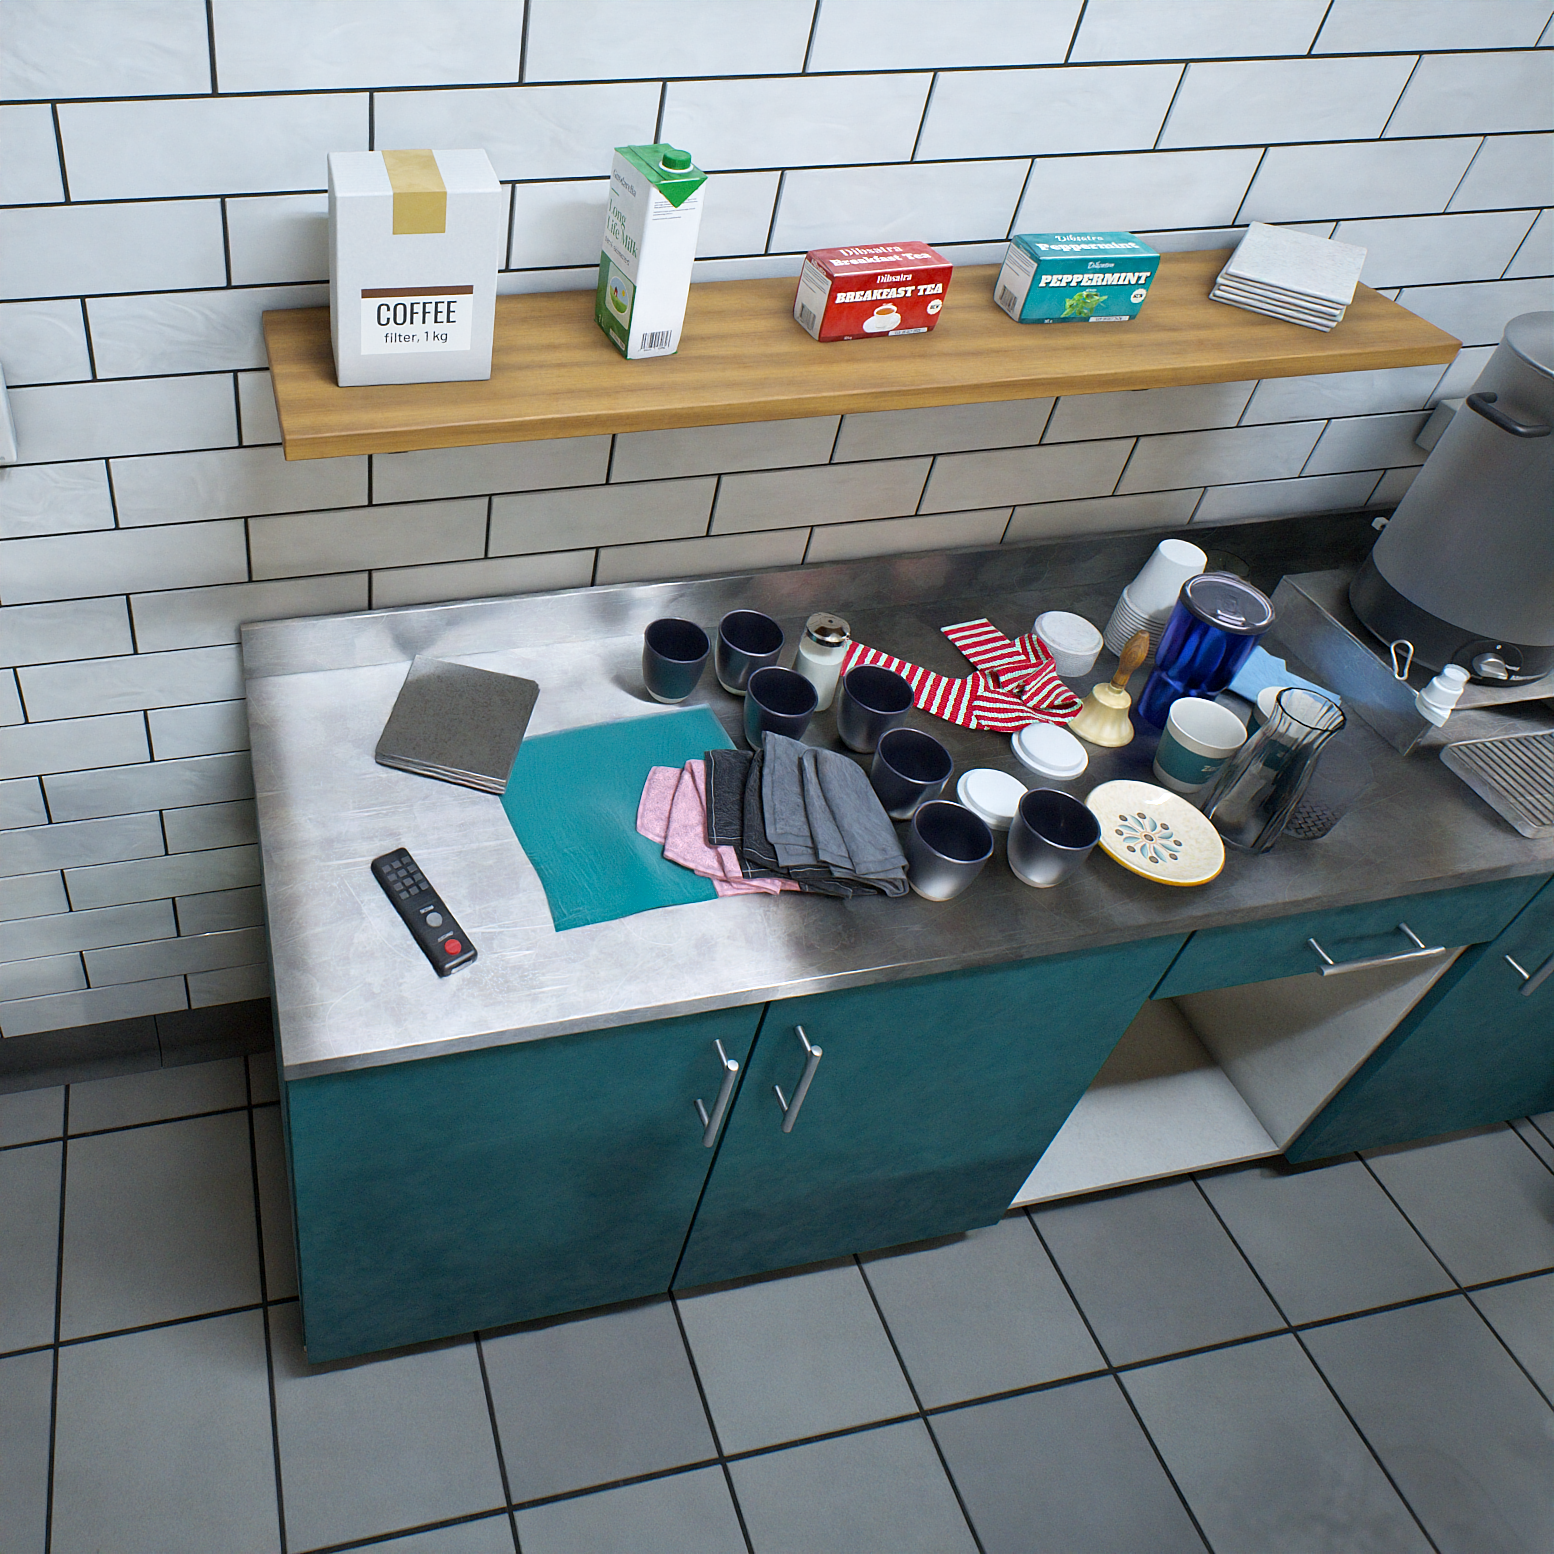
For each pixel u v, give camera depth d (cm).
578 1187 152.4
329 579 158.4
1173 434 171.4
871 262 128.8
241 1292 185.9
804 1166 161.2
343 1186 140.9
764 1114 150.0
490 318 118.4
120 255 127.4
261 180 125.5
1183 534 181.2
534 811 147.2
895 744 148.2
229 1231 192.7
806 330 132.7
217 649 161.8
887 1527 165.5
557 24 121.7
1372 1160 206.3
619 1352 180.9
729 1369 179.6
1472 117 148.7
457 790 149.7
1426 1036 174.2
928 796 142.1
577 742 156.2
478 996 128.1
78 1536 162.4
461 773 148.7
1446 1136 209.8
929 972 134.5
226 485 146.8
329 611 161.6
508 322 132.4
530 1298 170.2
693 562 168.6
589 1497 167.2
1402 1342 184.8
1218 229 151.9
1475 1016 173.2
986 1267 191.5
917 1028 144.1
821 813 139.2
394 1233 150.5
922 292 129.7
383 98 122.9
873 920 136.7
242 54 117.8
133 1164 200.3
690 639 162.2
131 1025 208.1
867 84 131.6
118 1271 187.8
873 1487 168.9
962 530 174.6
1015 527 176.3
